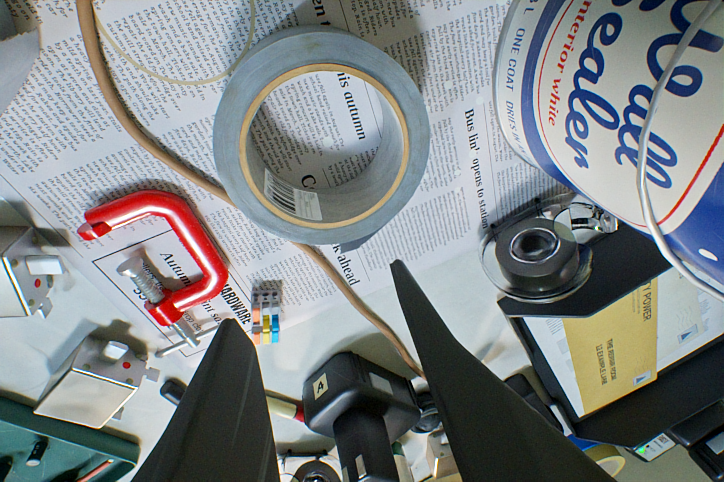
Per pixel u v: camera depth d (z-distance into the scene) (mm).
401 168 205
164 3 180
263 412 88
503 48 225
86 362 250
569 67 178
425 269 313
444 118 247
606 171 174
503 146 270
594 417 519
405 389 361
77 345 268
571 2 179
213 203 238
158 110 203
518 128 234
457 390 55
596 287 310
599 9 163
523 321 371
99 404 262
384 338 345
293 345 321
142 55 189
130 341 277
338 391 308
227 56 198
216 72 201
